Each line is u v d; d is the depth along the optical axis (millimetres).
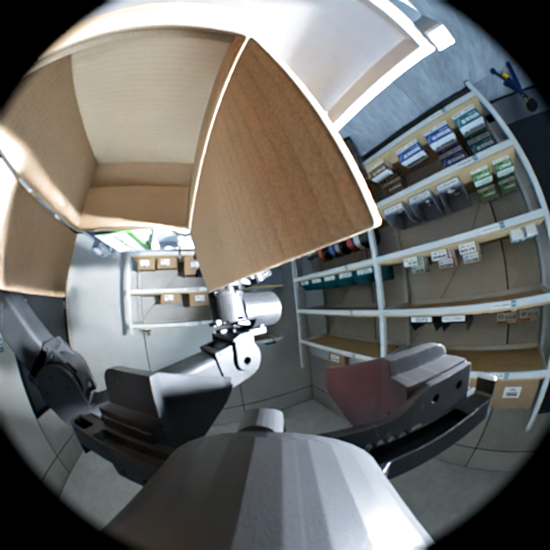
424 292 1255
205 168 98
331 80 121
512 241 425
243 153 58
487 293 739
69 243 132
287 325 2742
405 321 1412
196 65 89
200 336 2217
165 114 136
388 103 722
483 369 529
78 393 89
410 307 1245
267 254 65
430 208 1067
